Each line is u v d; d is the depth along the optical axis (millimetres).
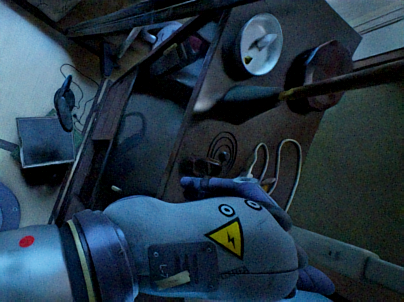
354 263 276
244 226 101
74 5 1132
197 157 314
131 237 105
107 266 87
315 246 301
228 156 353
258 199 118
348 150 769
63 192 1226
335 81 257
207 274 102
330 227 736
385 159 707
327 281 137
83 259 90
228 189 157
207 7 356
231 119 355
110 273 86
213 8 350
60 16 1070
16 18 1058
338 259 286
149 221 105
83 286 88
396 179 681
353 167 745
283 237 101
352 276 276
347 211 721
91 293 85
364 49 824
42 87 1130
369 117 766
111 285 85
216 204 110
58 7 1023
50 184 1191
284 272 102
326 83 263
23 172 1129
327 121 841
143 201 115
